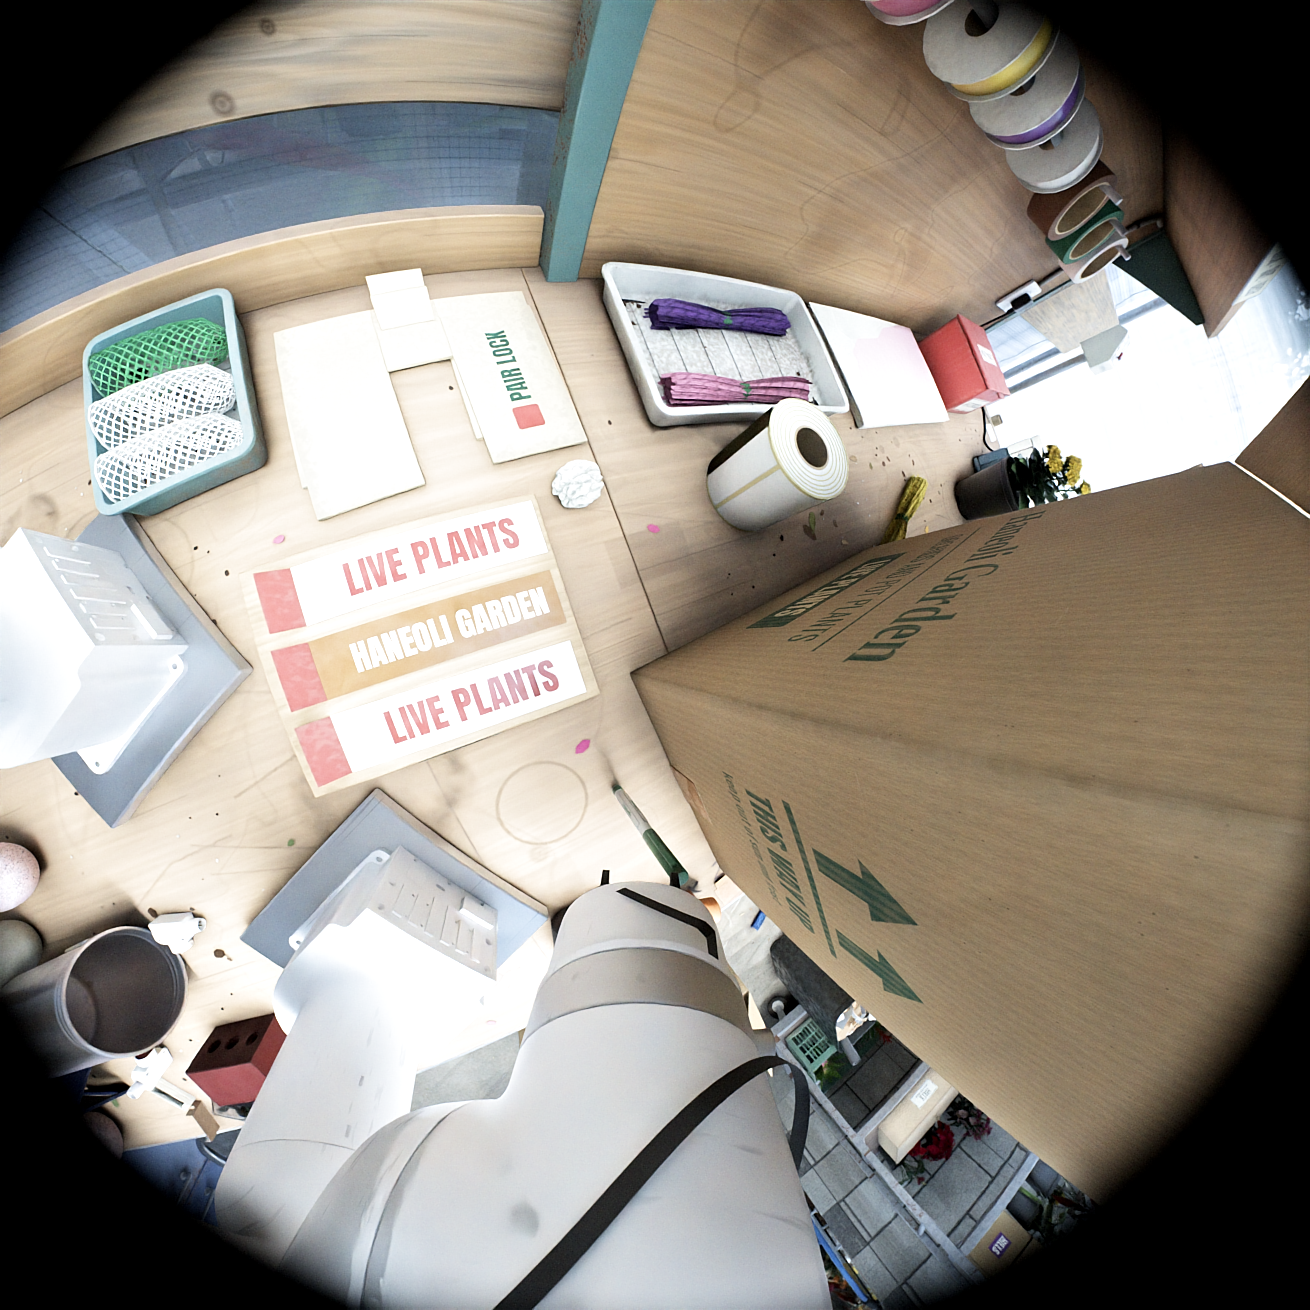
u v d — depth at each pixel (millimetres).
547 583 282
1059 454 420
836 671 143
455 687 254
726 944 1393
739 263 341
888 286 423
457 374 264
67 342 108
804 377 419
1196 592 60
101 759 140
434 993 167
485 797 269
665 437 340
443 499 264
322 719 214
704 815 298
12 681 77
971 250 342
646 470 331
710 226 279
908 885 99
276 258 169
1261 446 83
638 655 322
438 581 251
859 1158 815
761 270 359
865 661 139
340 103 110
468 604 259
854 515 444
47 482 130
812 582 370
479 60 117
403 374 250
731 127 176
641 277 305
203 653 181
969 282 422
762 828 195
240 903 187
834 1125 991
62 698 97
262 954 177
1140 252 280
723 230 287
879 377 473
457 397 268
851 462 449
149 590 165
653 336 336
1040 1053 57
